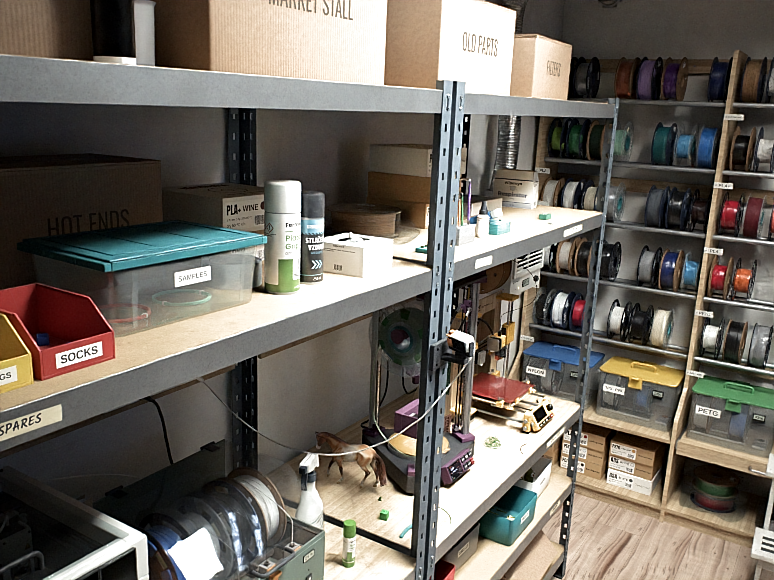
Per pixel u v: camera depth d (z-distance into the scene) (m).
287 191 1.268
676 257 3.320
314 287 1.375
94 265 0.996
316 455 1.788
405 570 1.740
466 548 2.276
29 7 0.848
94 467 1.661
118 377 0.916
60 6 0.878
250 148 1.834
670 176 3.451
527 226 2.207
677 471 3.492
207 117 1.770
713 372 3.512
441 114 1.490
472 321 2.203
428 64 1.650
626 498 3.448
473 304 2.190
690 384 3.376
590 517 3.391
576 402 2.794
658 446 3.463
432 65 1.645
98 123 1.523
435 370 1.659
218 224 1.445
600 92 3.553
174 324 1.117
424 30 1.639
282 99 1.084
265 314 1.188
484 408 2.702
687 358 3.357
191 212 1.484
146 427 1.771
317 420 2.379
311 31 1.246
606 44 3.496
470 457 2.213
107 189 1.276
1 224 1.120
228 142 1.842
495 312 2.739
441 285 1.632
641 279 3.415
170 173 1.703
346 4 1.311
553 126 3.511
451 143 1.554
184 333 1.076
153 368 0.961
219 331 1.092
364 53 1.379
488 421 2.591
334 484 2.120
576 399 2.792
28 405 0.817
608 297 3.721
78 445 1.614
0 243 1.123
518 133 2.974
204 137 1.772
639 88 3.239
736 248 3.355
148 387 0.960
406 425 1.907
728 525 3.231
